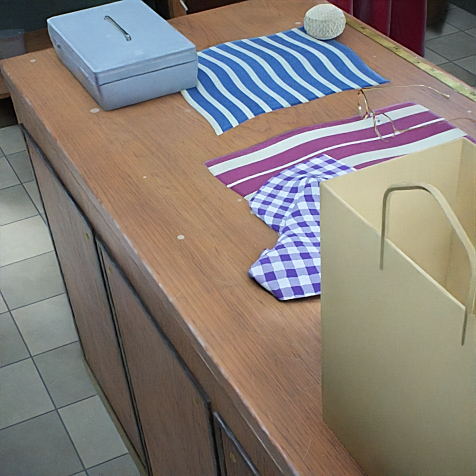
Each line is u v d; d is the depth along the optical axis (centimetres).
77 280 164.9
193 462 124.5
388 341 65.8
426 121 129.0
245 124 132.0
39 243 254.3
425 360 61.5
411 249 75.8
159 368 122.1
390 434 71.8
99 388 197.7
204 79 144.4
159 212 115.2
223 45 154.3
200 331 96.6
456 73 320.2
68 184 137.9
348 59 146.7
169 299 101.5
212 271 104.8
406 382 65.5
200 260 106.6
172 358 111.7
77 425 198.3
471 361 55.8
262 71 145.4
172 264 106.3
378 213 71.3
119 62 134.0
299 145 126.1
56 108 140.0
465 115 129.8
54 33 147.8
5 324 227.2
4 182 281.7
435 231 75.8
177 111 136.6
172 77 138.9
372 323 67.2
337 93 137.8
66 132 133.7
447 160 71.1
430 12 343.6
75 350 217.8
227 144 127.7
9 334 224.1
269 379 90.2
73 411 201.8
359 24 157.3
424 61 144.5
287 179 118.9
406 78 140.2
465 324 54.8
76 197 135.5
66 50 143.7
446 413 61.5
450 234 76.9
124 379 156.1
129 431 175.7
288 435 84.2
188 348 103.3
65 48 144.0
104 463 189.3
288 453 82.5
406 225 73.7
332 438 83.6
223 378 91.7
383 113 123.1
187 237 110.5
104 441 194.1
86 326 177.3
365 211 70.5
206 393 103.2
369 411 74.0
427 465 67.4
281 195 116.1
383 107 133.1
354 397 75.9
